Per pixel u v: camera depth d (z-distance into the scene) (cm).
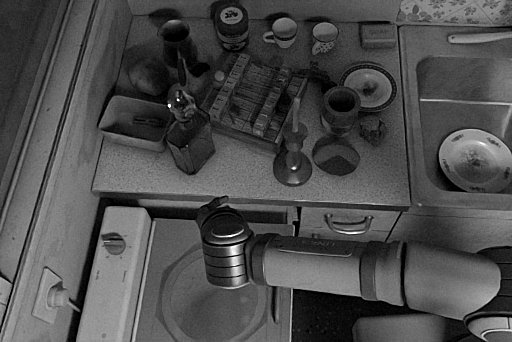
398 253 52.4
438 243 134.1
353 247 55.6
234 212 70.0
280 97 113.5
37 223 91.8
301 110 122.3
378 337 89.6
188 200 114.6
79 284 109.9
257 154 116.8
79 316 110.7
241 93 119.1
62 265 101.1
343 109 118.6
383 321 90.9
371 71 125.2
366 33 128.8
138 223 110.5
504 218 117.5
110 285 104.3
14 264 88.0
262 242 58.8
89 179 112.8
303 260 55.9
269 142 113.0
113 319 101.2
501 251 51.5
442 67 133.0
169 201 124.5
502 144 134.9
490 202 110.7
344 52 130.2
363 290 53.2
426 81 137.7
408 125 119.9
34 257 91.3
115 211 111.8
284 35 132.1
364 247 55.5
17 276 86.2
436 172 133.6
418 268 50.7
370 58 129.2
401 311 184.6
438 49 130.4
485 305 49.7
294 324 183.0
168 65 129.1
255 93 119.1
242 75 120.2
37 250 92.3
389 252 52.8
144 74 118.3
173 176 114.5
